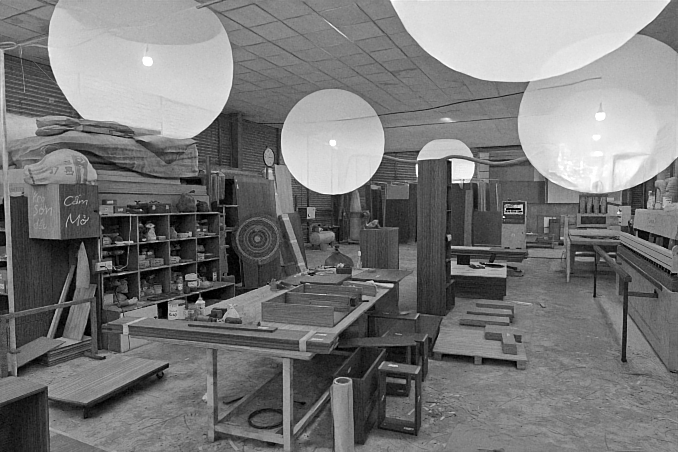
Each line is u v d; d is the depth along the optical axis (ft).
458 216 49.120
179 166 20.770
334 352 14.935
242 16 20.270
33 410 8.276
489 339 16.228
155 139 19.282
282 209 34.622
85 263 15.335
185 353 15.834
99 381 12.138
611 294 25.917
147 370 12.935
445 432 10.294
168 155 19.878
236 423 10.756
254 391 11.674
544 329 18.732
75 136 16.231
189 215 20.490
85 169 15.488
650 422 10.747
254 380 13.384
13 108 25.632
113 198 17.999
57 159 15.024
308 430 10.413
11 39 23.003
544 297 25.138
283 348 9.081
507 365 14.568
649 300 16.488
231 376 13.701
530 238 68.114
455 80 30.862
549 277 31.966
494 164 53.091
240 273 28.596
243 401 11.092
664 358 14.153
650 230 18.183
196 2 18.858
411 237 59.985
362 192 72.689
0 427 8.525
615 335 17.851
